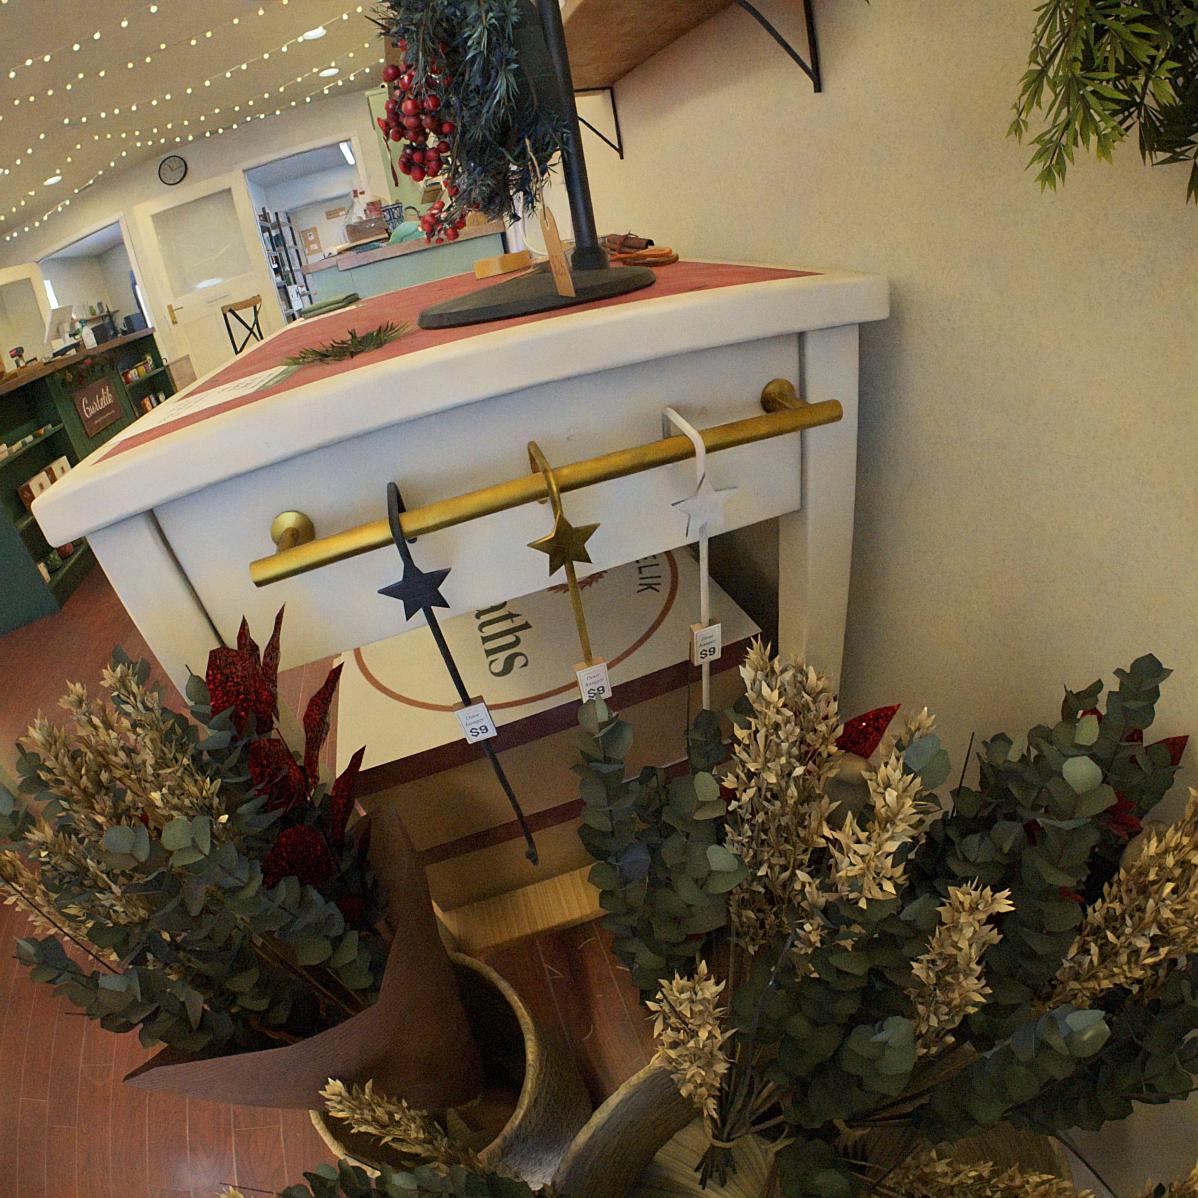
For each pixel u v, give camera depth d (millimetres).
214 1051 203
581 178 375
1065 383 266
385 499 326
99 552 269
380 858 398
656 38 457
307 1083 220
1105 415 248
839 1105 235
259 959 243
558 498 299
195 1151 453
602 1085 560
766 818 259
